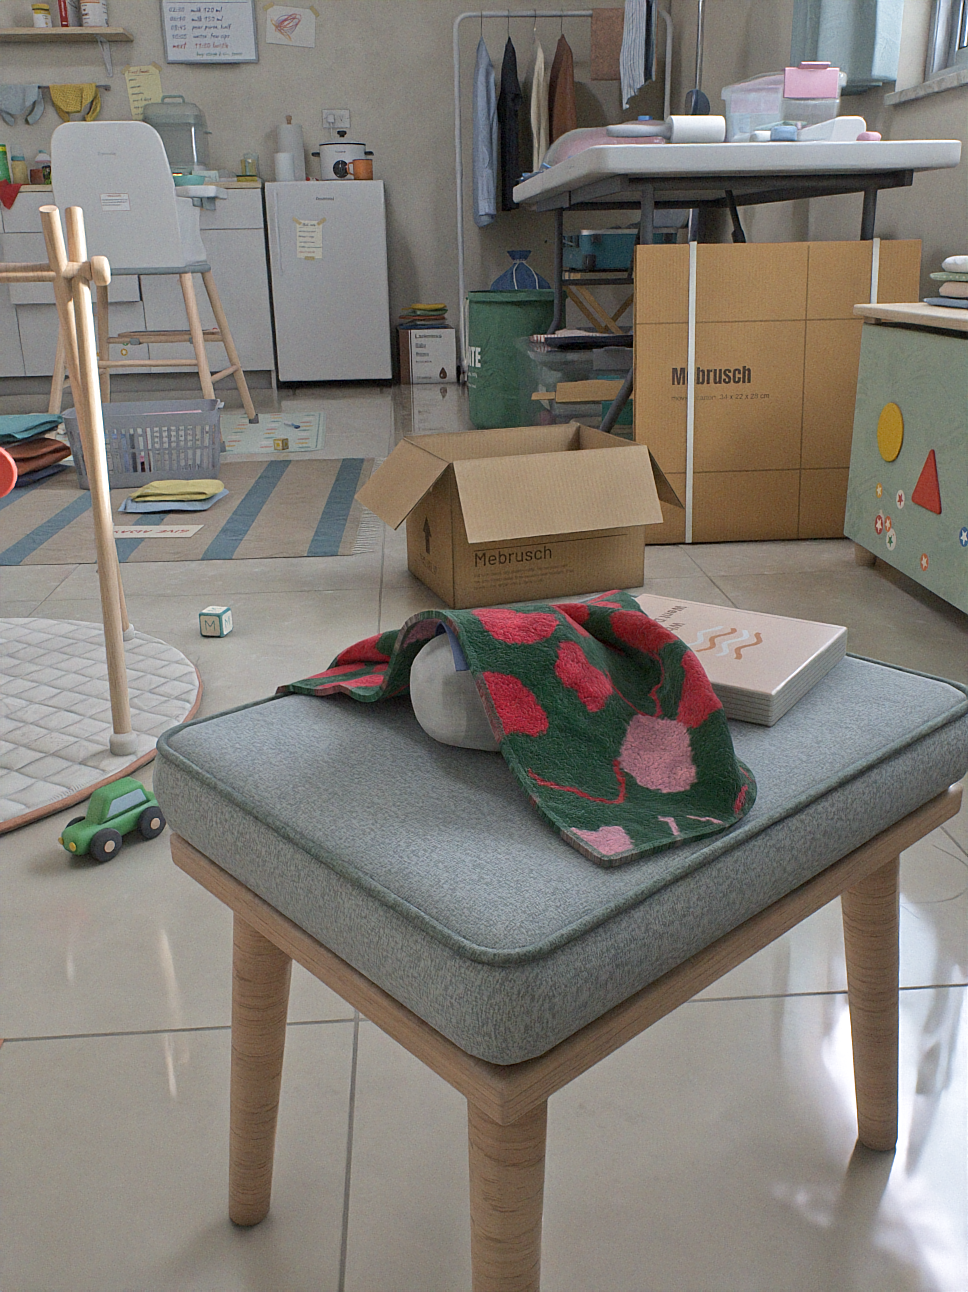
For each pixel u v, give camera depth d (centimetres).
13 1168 75.5
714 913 49.0
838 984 92.5
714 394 221.2
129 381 492.7
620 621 58.7
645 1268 67.3
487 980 42.0
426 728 56.9
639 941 45.8
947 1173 73.7
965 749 63.3
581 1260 67.9
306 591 201.5
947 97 249.5
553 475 185.5
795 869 53.1
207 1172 74.9
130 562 222.6
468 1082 45.2
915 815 63.6
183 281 337.9
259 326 482.5
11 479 139.9
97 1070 84.4
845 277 217.9
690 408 221.3
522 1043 42.7
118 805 114.5
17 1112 80.5
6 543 237.0
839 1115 78.7
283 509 263.0
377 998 49.4
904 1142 76.3
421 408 426.6
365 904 46.9
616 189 214.5
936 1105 79.4
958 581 168.6
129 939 100.5
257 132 500.4
